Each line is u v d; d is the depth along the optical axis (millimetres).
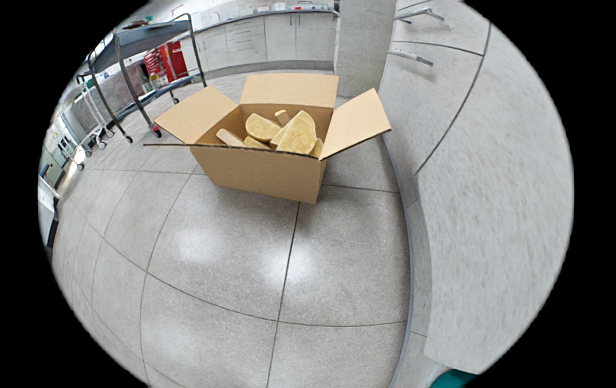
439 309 124
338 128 304
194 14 677
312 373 164
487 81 67
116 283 215
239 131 498
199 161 352
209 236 357
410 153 295
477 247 107
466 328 64
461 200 149
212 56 1243
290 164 299
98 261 232
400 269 313
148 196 423
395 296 275
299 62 1444
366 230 376
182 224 371
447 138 176
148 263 289
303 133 328
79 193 417
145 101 485
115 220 351
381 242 356
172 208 400
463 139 142
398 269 313
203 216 390
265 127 413
